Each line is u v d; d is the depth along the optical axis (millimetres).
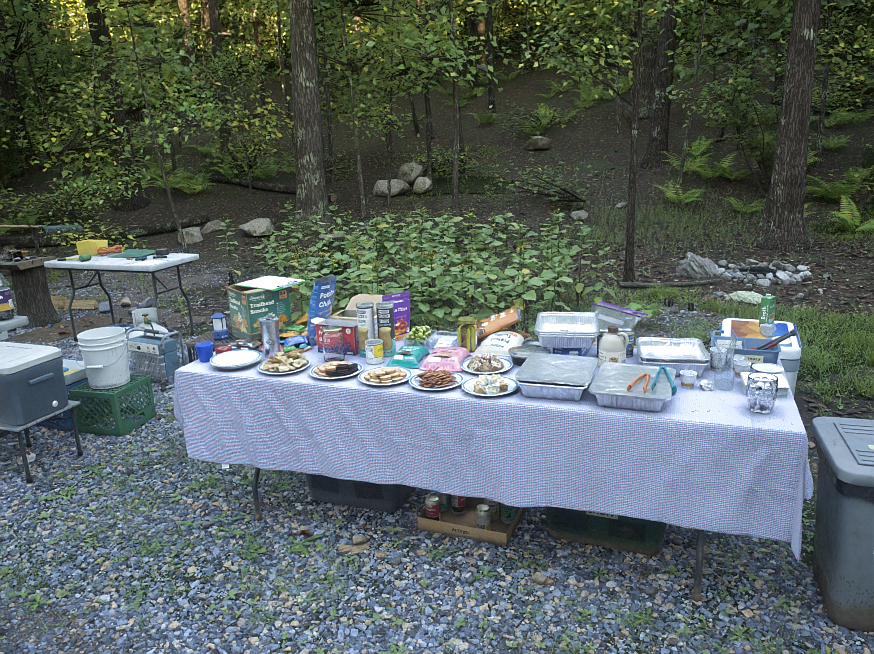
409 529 3033
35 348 3669
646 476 2354
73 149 10962
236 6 19332
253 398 2857
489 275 4751
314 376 2766
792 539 2233
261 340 3261
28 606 2619
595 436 2373
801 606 2457
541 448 2462
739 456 2227
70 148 10897
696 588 2481
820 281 7384
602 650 2283
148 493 3441
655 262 8778
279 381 2790
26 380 3508
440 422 2580
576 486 2465
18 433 3512
